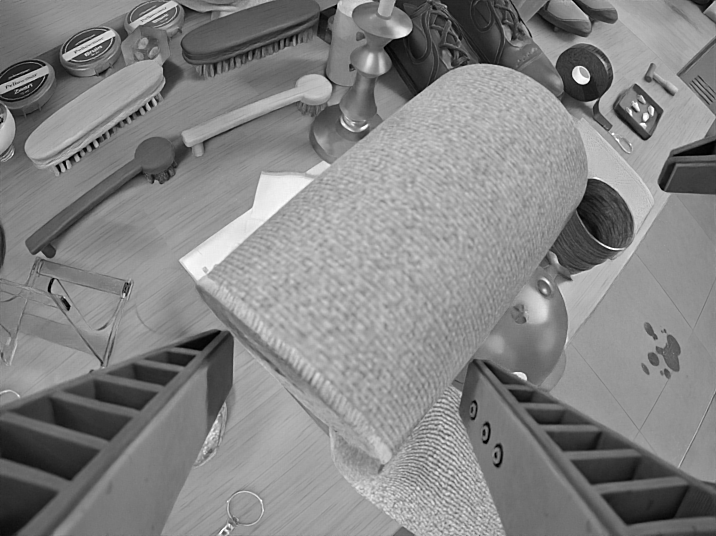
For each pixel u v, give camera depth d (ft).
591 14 2.165
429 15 1.483
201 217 1.312
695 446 4.619
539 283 1.081
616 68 2.114
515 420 0.240
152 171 1.242
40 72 1.317
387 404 0.266
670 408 4.739
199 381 0.251
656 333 5.094
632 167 1.804
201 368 0.260
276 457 1.111
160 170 1.253
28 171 1.247
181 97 1.461
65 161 1.288
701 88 6.515
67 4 1.346
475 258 0.295
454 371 0.314
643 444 4.490
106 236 1.230
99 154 1.321
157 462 0.186
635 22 8.359
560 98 1.777
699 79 6.450
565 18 1.972
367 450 0.309
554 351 1.058
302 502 1.080
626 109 1.921
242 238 1.311
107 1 1.462
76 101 1.224
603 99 1.951
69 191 1.255
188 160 1.374
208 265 1.262
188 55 1.391
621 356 4.854
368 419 0.260
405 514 0.399
